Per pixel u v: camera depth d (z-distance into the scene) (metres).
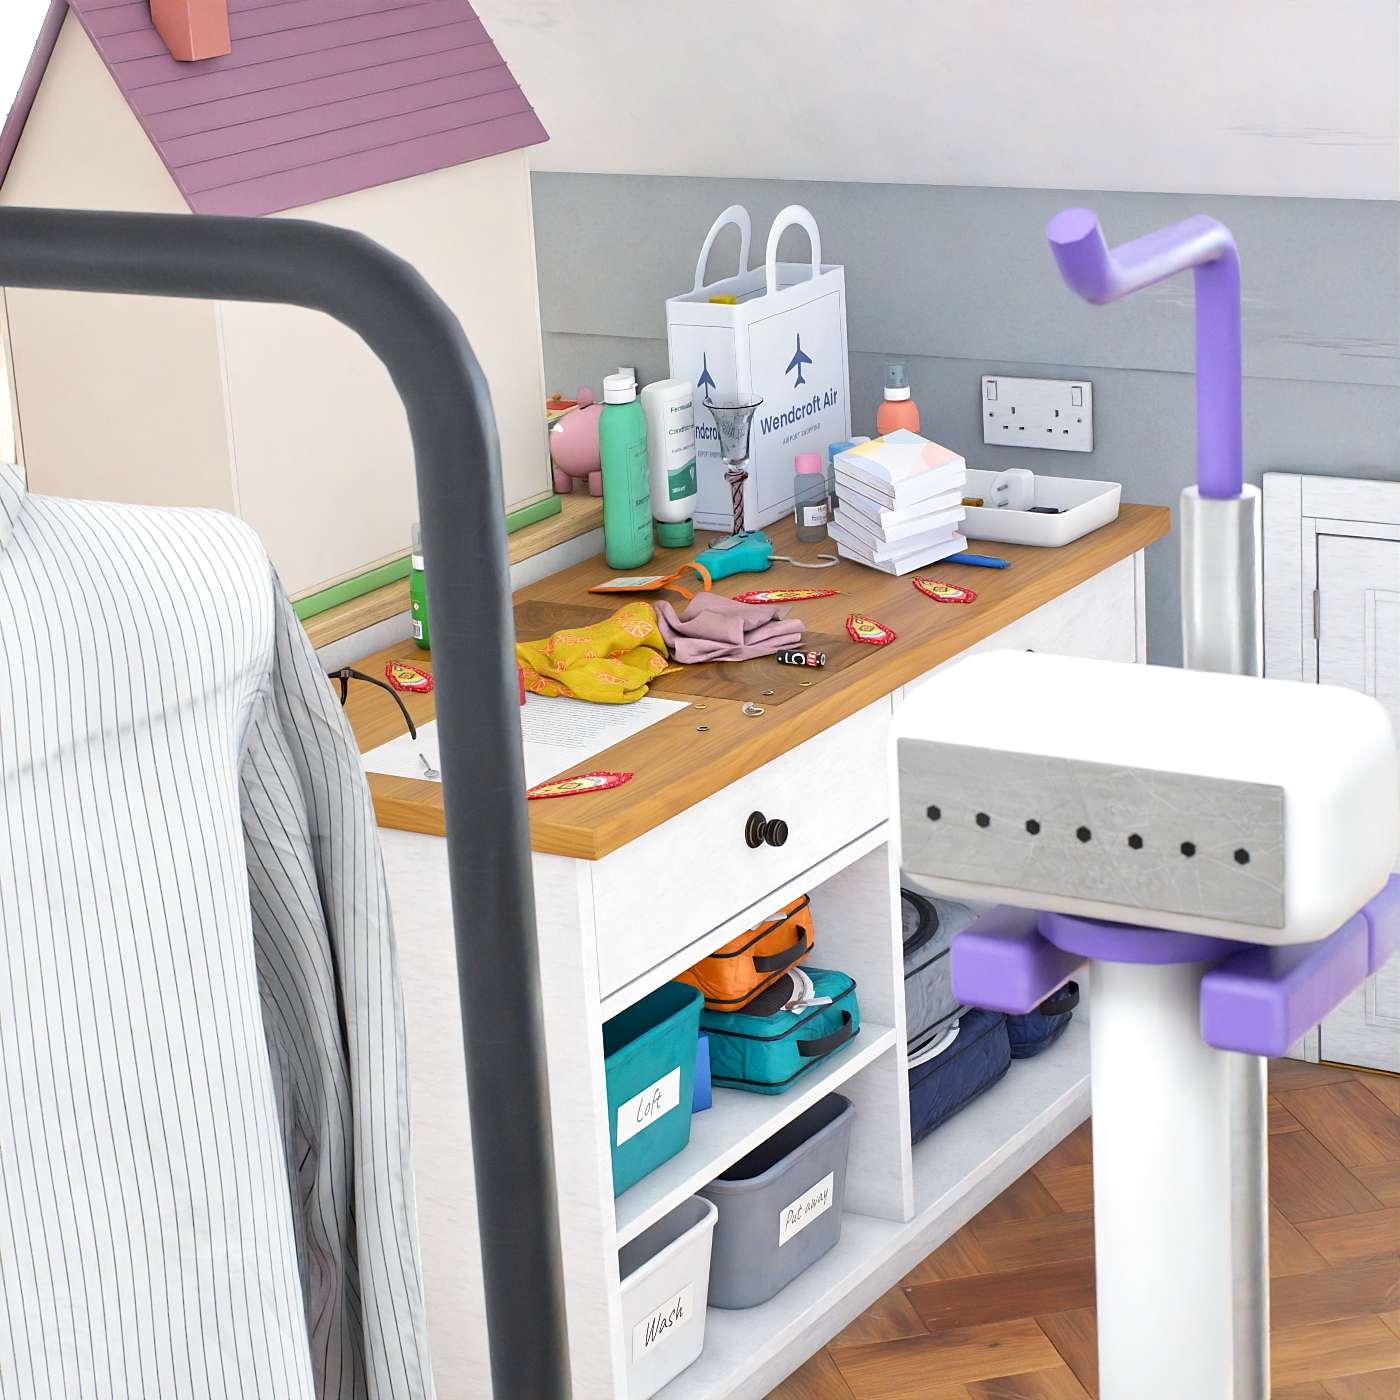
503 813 0.989
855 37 3.921
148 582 1.241
